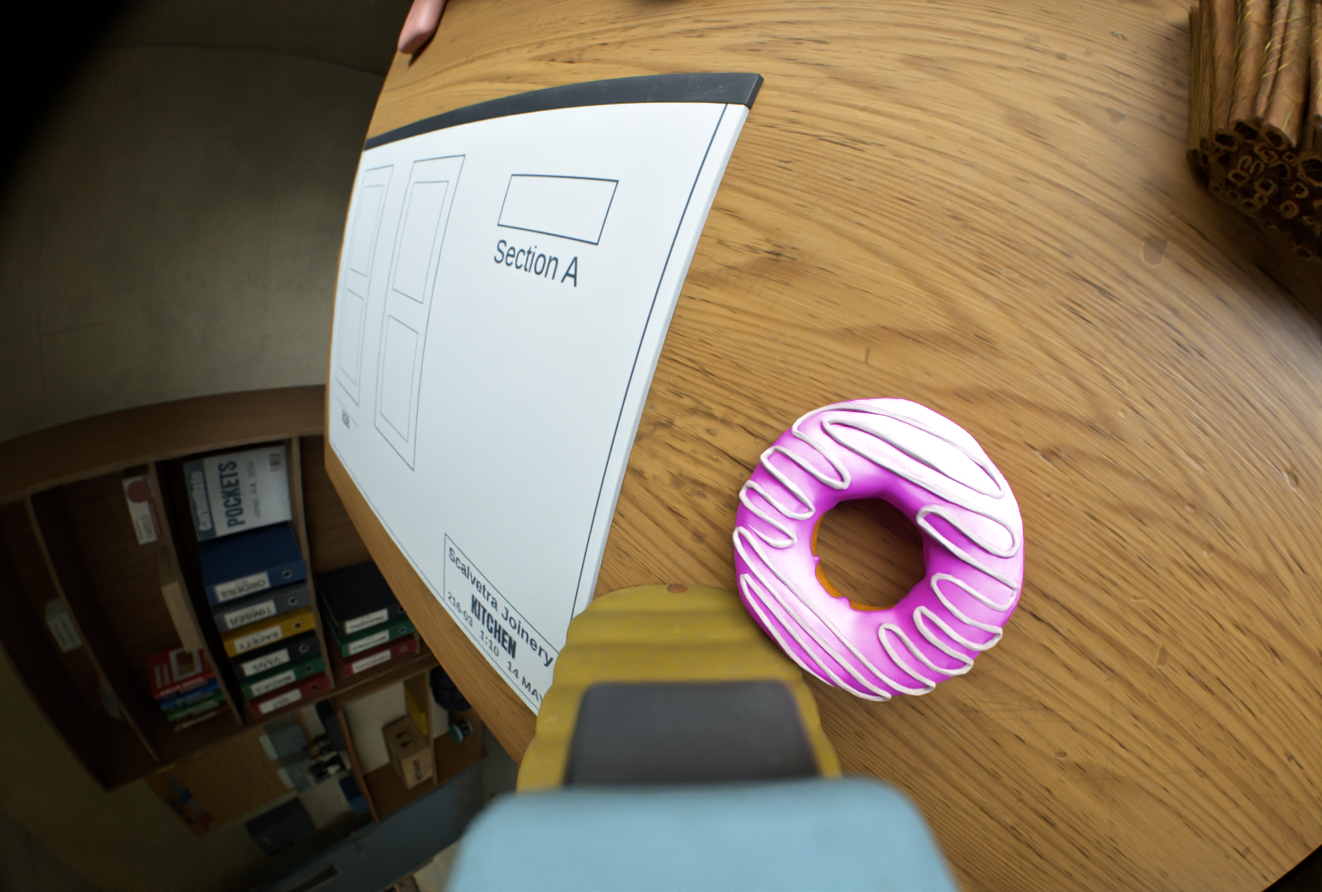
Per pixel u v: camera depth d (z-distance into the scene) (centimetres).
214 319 67.1
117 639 68.6
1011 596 12.2
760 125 14.5
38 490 27.1
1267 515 9.3
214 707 96.3
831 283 15.2
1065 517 13.1
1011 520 11.8
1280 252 6.7
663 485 21.5
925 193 12.6
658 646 16.7
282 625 106.5
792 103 13.6
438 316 28.6
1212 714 11.2
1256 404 8.8
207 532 82.5
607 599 19.5
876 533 16.8
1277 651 9.6
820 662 15.2
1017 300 12.2
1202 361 9.5
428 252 28.0
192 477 73.3
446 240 26.4
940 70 10.6
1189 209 8.2
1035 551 13.9
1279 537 9.1
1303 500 8.4
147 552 73.7
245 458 85.7
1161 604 11.9
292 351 91.9
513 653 32.7
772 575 15.6
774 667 15.9
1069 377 12.0
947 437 12.0
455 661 41.1
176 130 28.8
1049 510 13.4
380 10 29.9
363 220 34.9
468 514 31.5
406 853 248.4
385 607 140.6
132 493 55.0
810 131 13.7
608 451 22.3
